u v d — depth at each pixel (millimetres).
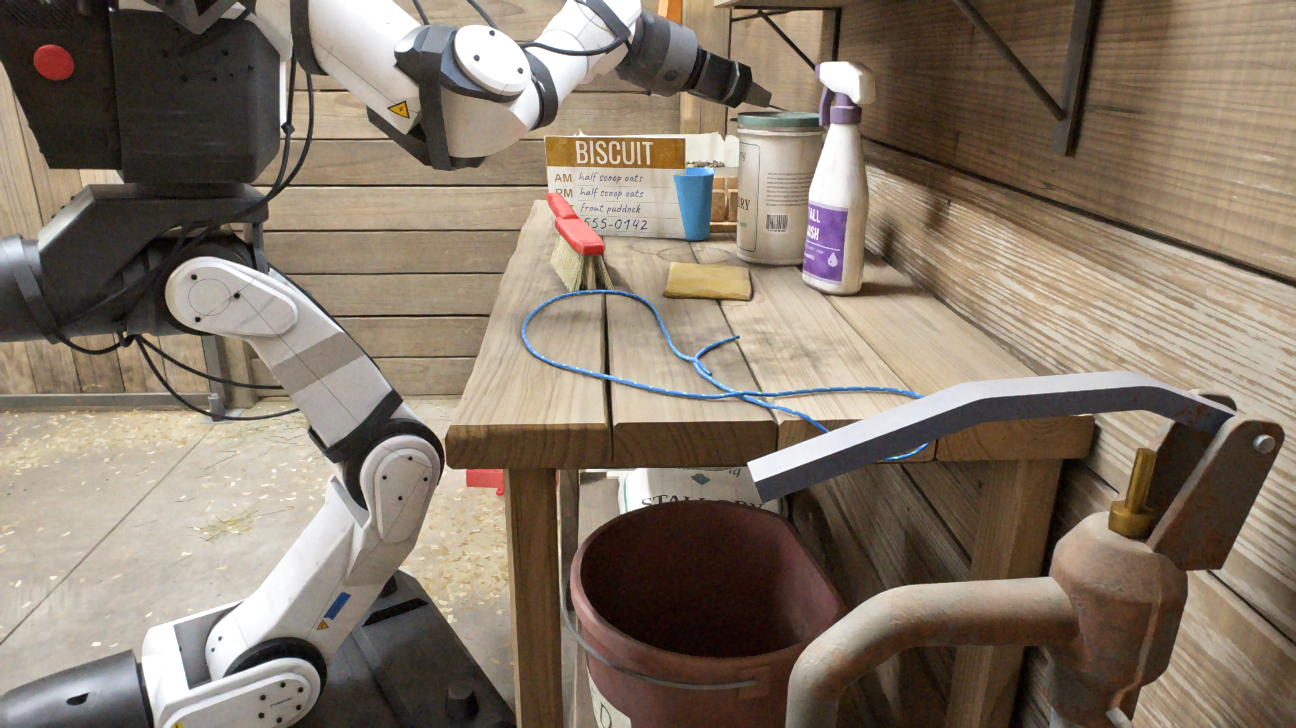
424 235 2658
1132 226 640
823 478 448
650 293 990
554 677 756
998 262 848
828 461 445
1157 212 607
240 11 860
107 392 2663
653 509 1060
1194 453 485
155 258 957
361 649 1411
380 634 1427
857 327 884
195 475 2344
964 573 934
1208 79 554
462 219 2647
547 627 735
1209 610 559
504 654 1671
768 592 1068
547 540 705
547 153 1246
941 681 998
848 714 1124
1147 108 616
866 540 1273
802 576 978
